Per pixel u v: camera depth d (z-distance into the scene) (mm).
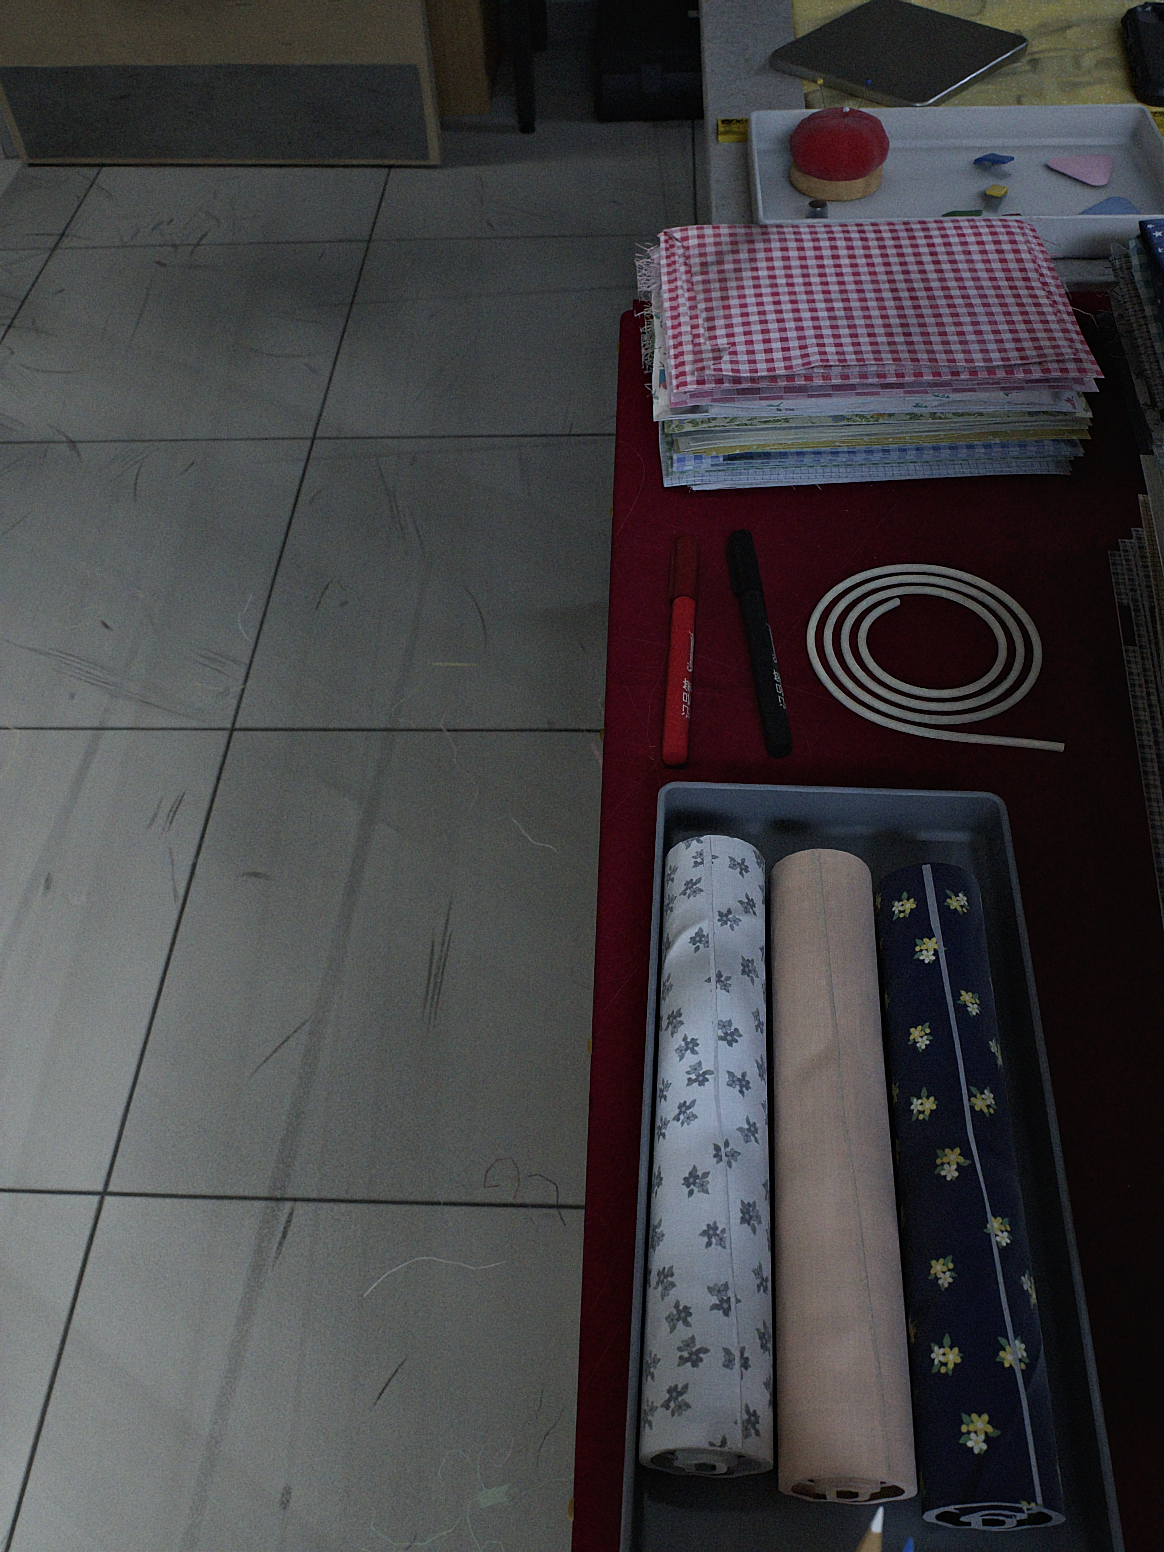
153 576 1828
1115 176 895
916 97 969
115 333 2234
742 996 459
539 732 1613
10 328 2261
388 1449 1104
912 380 642
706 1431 368
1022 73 1011
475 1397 1128
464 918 1444
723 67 1041
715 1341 383
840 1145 420
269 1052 1350
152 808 1562
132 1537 1069
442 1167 1262
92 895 1485
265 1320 1177
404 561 1825
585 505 1885
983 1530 382
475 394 2071
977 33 1036
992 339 655
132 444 2028
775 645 623
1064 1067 479
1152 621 607
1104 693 594
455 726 1624
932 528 671
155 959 1427
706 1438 367
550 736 1608
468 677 1677
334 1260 1209
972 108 914
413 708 1647
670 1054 450
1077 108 910
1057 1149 428
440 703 1650
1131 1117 465
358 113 2490
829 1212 407
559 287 2263
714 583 652
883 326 665
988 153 923
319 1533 1066
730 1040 446
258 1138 1290
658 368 694
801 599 642
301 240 2407
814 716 593
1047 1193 434
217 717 1651
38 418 2085
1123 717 585
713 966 463
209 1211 1244
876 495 690
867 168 870
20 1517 1082
